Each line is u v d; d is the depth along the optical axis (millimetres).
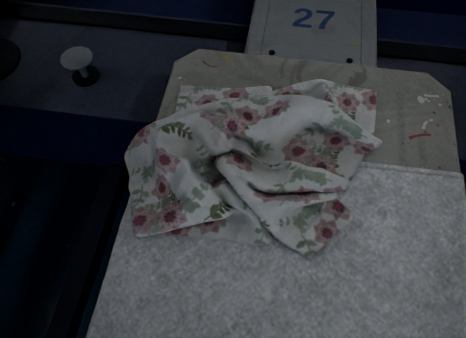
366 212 531
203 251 504
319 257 501
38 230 1425
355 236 515
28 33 807
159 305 472
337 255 503
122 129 735
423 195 544
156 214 507
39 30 812
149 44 795
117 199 850
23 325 1272
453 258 502
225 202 519
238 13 991
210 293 479
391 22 980
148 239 511
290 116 543
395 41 805
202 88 630
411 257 502
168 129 529
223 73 648
